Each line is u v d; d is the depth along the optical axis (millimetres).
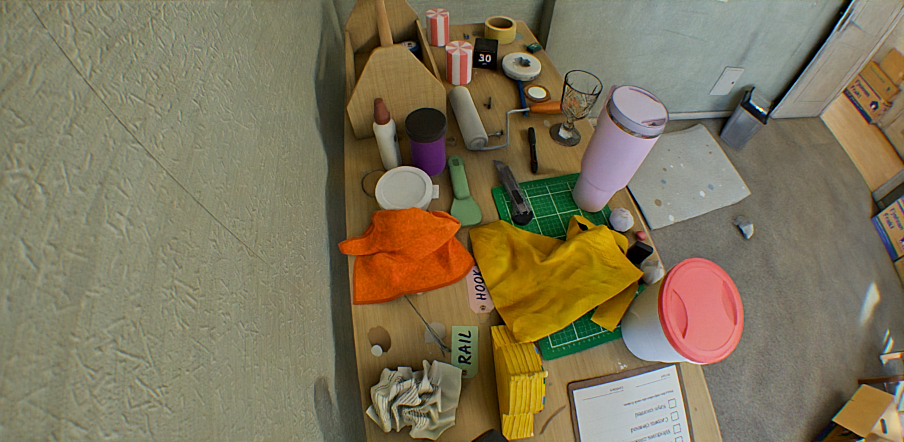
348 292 780
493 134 774
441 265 615
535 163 717
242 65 370
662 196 1603
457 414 491
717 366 1168
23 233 89
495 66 899
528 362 419
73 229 123
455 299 589
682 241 1484
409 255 612
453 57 799
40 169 102
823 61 1438
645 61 1483
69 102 121
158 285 192
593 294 529
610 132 482
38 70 95
